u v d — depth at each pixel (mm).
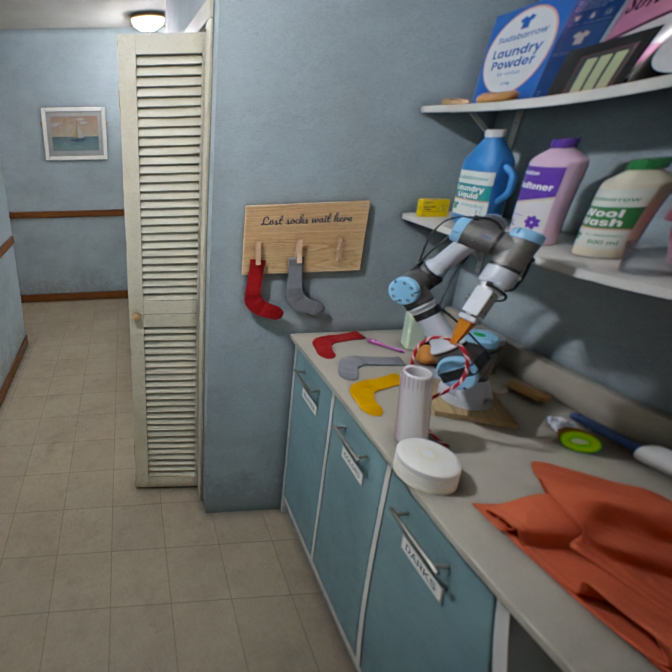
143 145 1631
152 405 2025
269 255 1621
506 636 869
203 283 1737
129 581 1756
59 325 3943
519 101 1131
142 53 1527
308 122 1485
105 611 1651
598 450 1127
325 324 1750
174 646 1539
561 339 1333
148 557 1850
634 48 1018
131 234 1743
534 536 891
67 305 4371
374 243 1645
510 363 1459
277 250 1616
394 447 1146
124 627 1598
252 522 1998
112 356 3396
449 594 977
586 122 1269
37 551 1886
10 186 4076
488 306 1050
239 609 1648
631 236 1044
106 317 4077
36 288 4429
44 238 4259
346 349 1624
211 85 1494
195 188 1686
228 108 1455
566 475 1063
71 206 4168
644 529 919
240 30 1380
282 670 1479
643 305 1173
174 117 1615
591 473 1084
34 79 3788
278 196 1564
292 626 1593
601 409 1234
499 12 1411
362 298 1720
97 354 3432
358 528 1336
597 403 1239
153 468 2151
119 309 4244
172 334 1914
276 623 1602
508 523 921
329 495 1528
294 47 1405
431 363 1490
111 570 1800
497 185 1329
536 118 1385
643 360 1184
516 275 1013
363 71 1441
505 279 1014
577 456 1127
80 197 4144
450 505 976
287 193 1562
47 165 4030
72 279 4419
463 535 911
